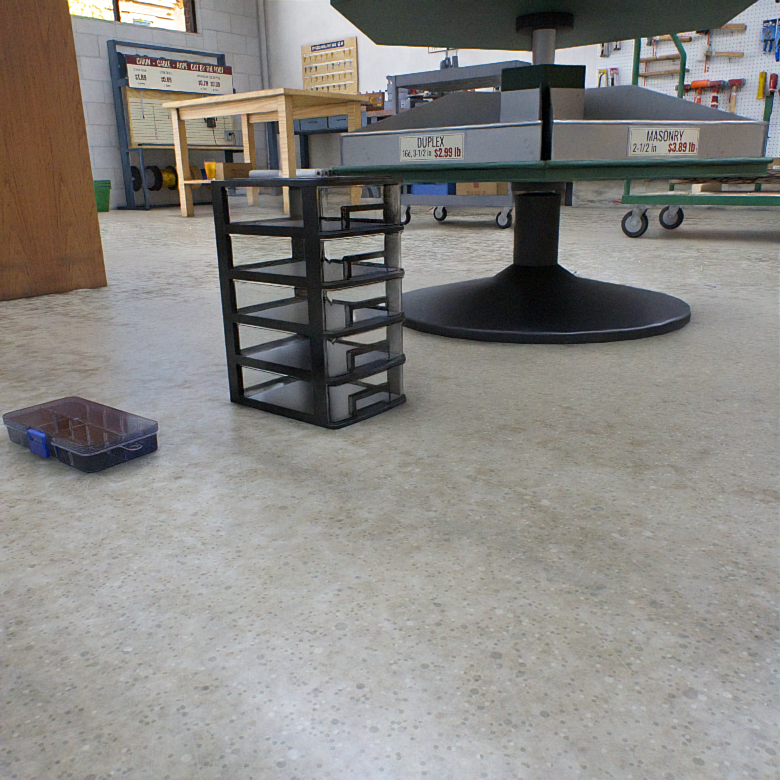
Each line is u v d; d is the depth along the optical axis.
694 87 5.403
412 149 1.300
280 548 0.632
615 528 0.655
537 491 0.734
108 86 7.052
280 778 0.391
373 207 0.899
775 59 5.044
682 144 1.222
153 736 0.423
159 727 0.429
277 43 8.151
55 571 0.602
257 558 0.616
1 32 1.834
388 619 0.529
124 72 6.818
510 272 1.607
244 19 8.106
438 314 1.485
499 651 0.491
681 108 1.353
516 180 1.179
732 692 0.449
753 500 0.704
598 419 0.940
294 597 0.558
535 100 1.447
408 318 1.508
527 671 0.471
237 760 0.404
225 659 0.489
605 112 1.447
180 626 0.525
